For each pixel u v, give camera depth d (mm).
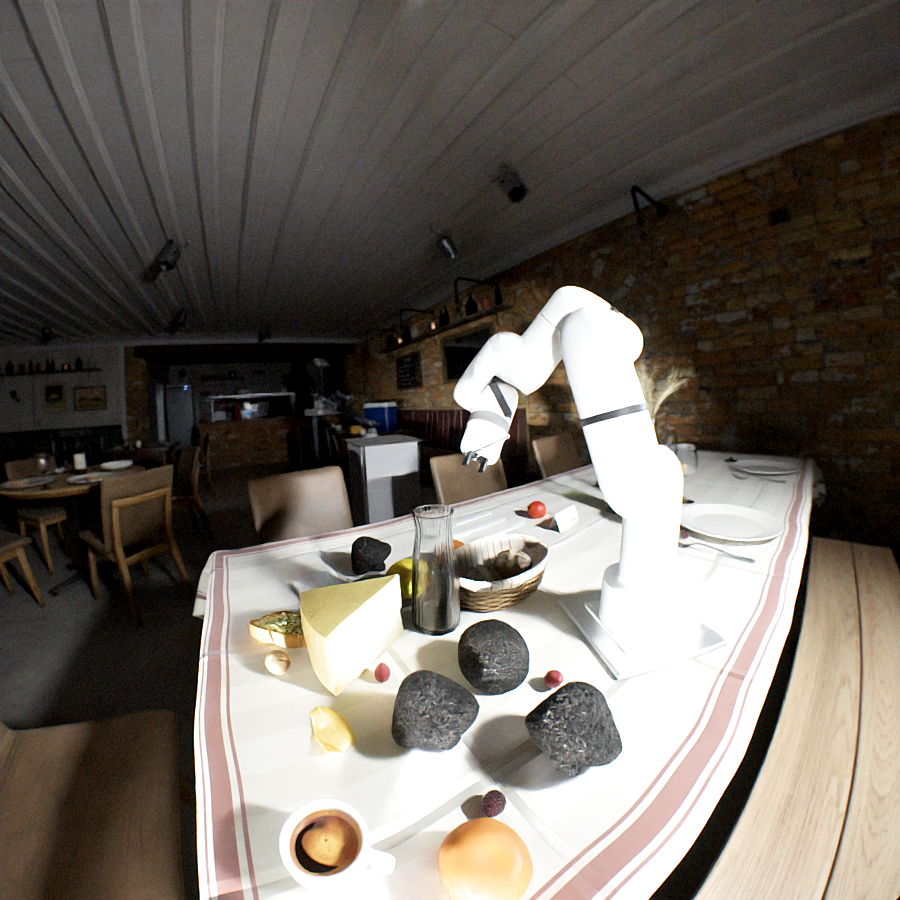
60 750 356
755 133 1076
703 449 1755
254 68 1069
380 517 1990
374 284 4055
